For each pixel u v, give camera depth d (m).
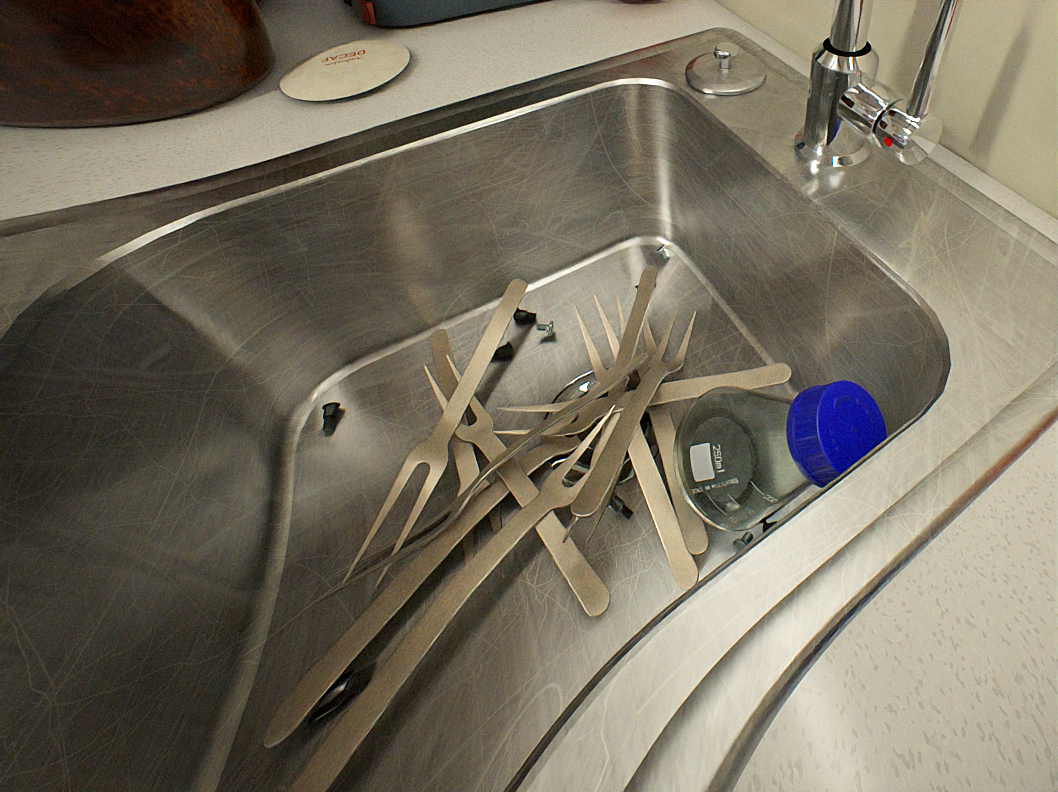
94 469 0.306
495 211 0.482
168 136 0.427
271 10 0.597
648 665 0.198
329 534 0.379
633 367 0.420
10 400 0.294
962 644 0.206
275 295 0.408
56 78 0.407
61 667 0.288
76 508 0.297
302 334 0.431
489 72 0.503
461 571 0.341
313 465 0.409
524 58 0.523
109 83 0.415
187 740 0.327
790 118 0.452
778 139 0.430
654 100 0.502
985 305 0.316
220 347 0.385
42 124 0.426
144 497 0.319
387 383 0.456
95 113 0.424
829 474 0.301
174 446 0.340
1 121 0.423
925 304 0.318
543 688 0.325
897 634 0.207
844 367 0.397
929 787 0.188
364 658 0.340
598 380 0.449
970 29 0.381
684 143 0.504
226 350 0.388
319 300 0.429
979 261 0.341
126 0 0.402
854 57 0.362
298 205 0.392
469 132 0.440
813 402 0.316
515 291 0.498
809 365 0.434
